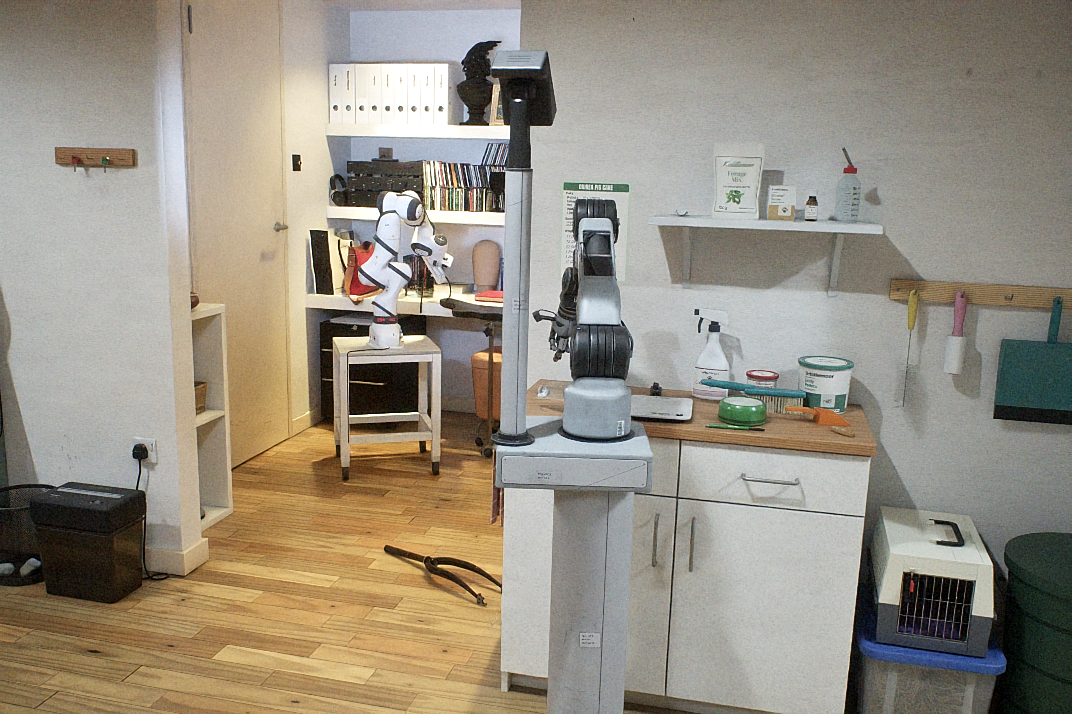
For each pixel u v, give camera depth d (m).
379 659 2.828
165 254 3.142
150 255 3.156
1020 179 2.492
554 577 2.016
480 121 5.135
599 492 1.922
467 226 5.485
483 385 4.882
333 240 5.121
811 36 2.549
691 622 2.478
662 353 2.807
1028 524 2.649
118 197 3.144
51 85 3.127
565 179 2.778
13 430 3.427
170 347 3.204
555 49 2.716
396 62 5.404
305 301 5.147
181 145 3.167
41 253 3.257
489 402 4.775
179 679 2.684
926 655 2.350
